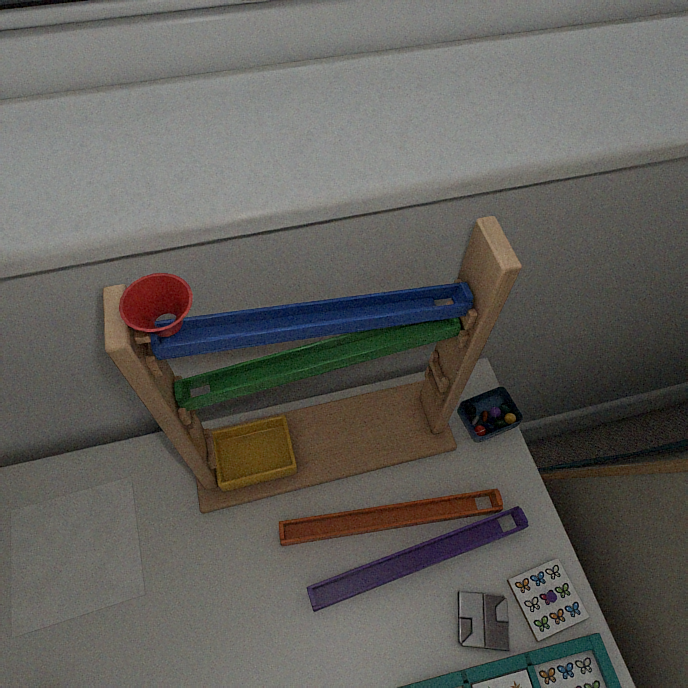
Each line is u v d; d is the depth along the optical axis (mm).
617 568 922
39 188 443
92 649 615
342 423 749
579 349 955
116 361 401
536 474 733
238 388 520
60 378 619
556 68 547
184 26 487
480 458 743
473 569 669
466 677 600
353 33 533
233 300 580
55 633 622
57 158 461
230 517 694
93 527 683
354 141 482
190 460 597
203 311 583
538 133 494
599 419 1339
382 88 523
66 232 419
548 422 1256
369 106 508
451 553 660
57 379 619
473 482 725
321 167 464
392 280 626
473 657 621
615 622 928
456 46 562
